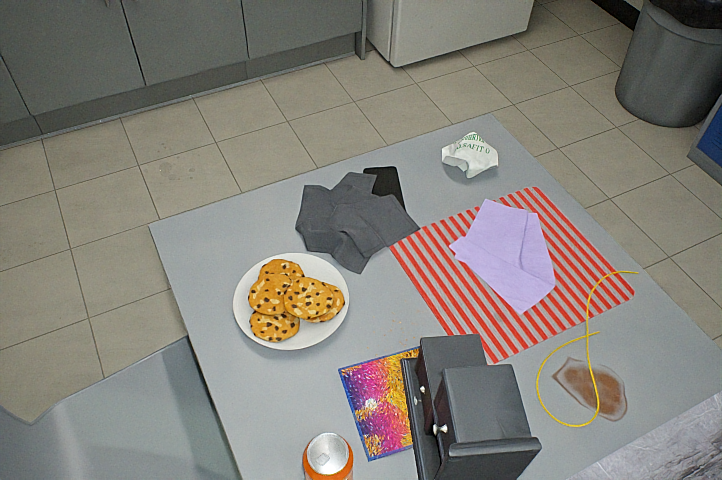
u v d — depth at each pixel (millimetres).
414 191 1254
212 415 1241
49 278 1993
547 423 947
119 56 2258
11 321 1888
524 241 1170
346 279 1110
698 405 968
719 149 2282
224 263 1126
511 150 1340
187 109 2549
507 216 1209
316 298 1040
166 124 2486
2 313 1905
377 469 896
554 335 1045
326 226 1171
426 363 870
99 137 2427
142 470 1175
